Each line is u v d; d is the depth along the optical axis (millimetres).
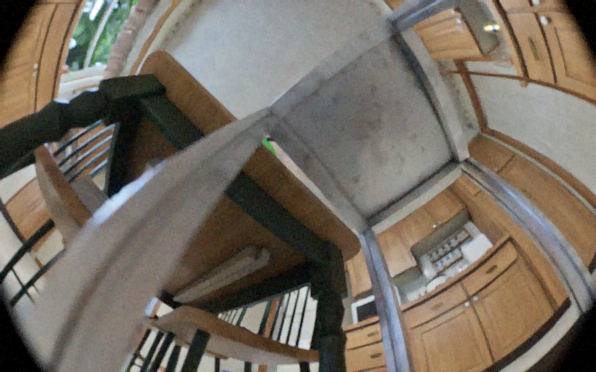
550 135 474
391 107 358
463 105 1627
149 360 296
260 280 641
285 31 1536
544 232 105
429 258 1696
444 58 1082
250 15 1435
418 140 387
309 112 377
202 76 1773
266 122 283
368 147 406
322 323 322
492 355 317
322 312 338
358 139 399
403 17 205
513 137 1018
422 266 1755
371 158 418
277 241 526
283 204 461
